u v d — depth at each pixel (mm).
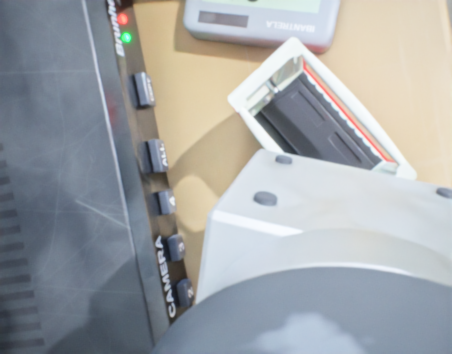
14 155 244
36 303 248
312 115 191
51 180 240
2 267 251
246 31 243
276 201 92
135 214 231
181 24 271
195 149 275
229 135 270
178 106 275
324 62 254
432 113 244
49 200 242
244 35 244
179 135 277
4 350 256
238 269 78
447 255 80
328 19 234
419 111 245
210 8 247
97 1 226
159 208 250
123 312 237
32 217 245
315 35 235
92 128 233
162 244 244
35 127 240
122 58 236
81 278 241
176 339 54
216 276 88
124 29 247
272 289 53
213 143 272
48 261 245
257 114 201
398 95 247
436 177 246
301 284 52
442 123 243
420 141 246
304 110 191
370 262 63
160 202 251
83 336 244
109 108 230
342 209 96
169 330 63
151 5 274
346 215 93
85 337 243
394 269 62
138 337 236
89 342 243
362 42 249
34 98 239
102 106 230
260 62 262
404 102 246
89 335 243
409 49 244
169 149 279
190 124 274
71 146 236
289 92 191
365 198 107
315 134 190
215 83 269
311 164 131
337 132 188
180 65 273
